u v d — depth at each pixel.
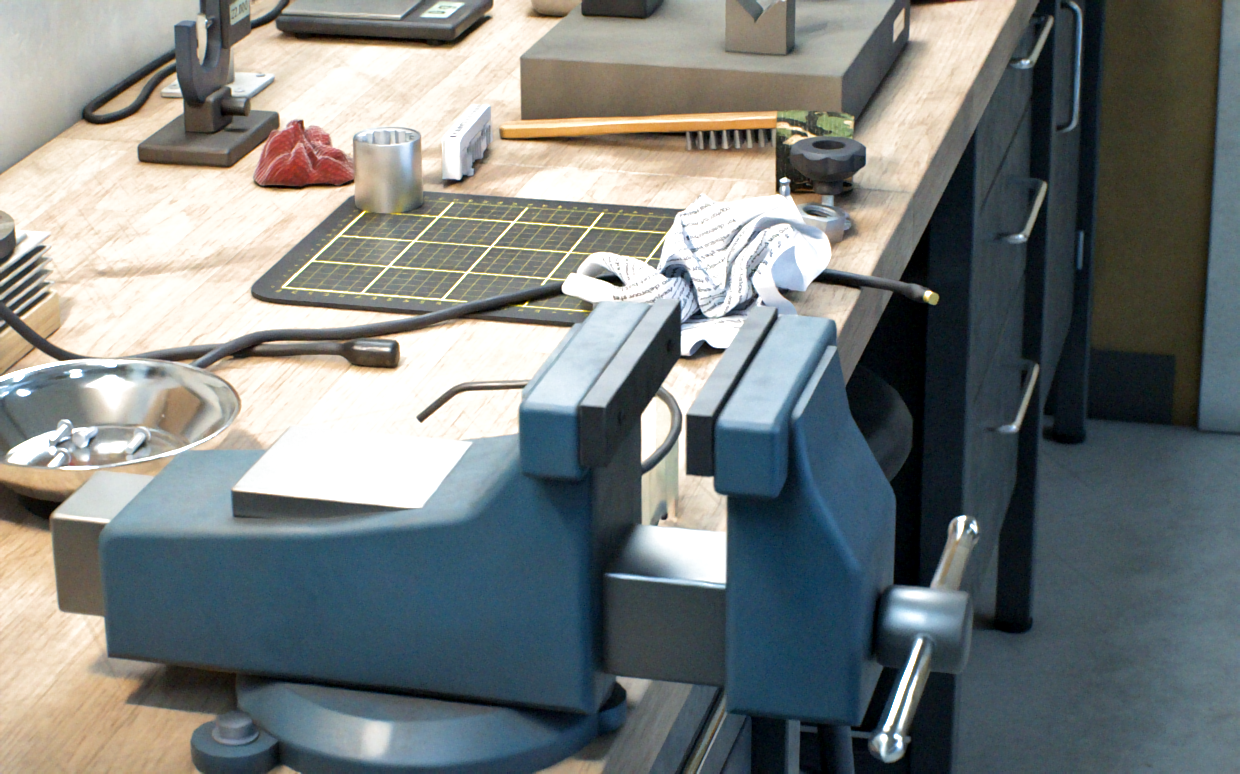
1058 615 3.369
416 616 1.191
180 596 1.216
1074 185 3.656
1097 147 3.693
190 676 1.278
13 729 1.231
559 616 1.174
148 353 1.632
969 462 2.609
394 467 1.221
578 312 1.700
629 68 2.034
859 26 2.124
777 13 2.039
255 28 2.343
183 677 1.278
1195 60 3.718
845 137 1.892
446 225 1.852
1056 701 3.170
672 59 2.039
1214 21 3.693
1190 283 3.830
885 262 1.824
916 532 2.661
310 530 1.191
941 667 1.177
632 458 1.219
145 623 1.226
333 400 1.584
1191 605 3.388
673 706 1.322
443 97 2.143
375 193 1.872
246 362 1.638
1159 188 3.793
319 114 2.105
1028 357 3.201
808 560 1.141
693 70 2.023
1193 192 3.783
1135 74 3.745
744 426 1.106
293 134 1.948
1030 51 2.708
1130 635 3.318
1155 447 3.836
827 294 1.736
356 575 1.191
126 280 1.771
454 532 1.172
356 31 2.286
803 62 2.030
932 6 2.393
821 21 2.138
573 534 1.159
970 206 2.492
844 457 1.174
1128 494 3.693
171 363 1.513
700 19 2.145
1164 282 3.838
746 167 1.974
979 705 3.164
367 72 2.211
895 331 2.594
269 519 1.202
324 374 1.620
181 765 1.203
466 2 2.331
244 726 1.197
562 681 1.185
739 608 1.156
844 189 1.911
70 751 1.213
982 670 3.242
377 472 1.216
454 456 1.232
